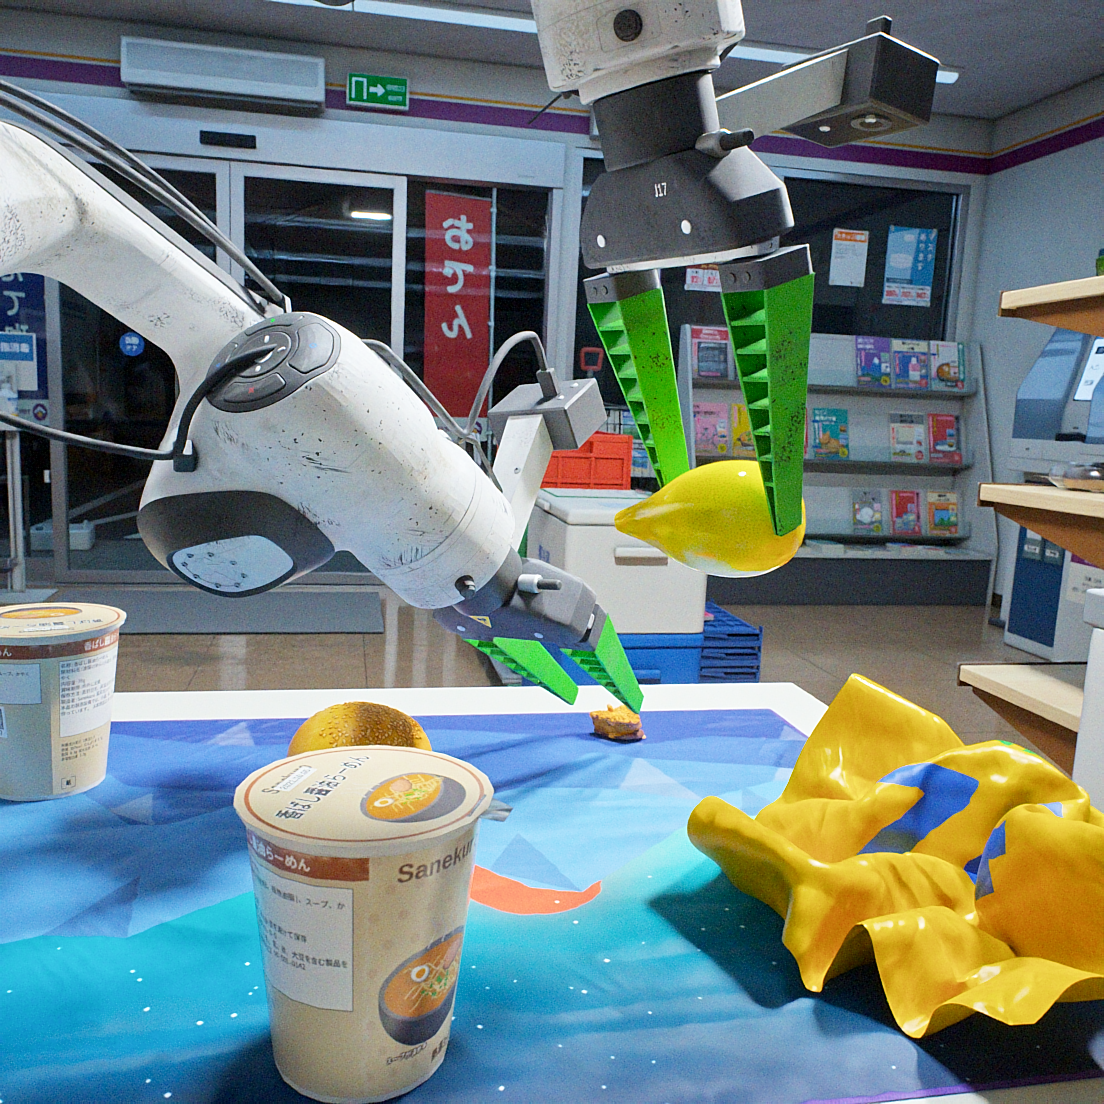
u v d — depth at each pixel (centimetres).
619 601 248.9
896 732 61.3
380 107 481.9
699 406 530.7
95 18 454.4
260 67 453.6
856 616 500.2
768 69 485.4
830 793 60.2
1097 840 42.7
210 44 466.0
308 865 33.7
